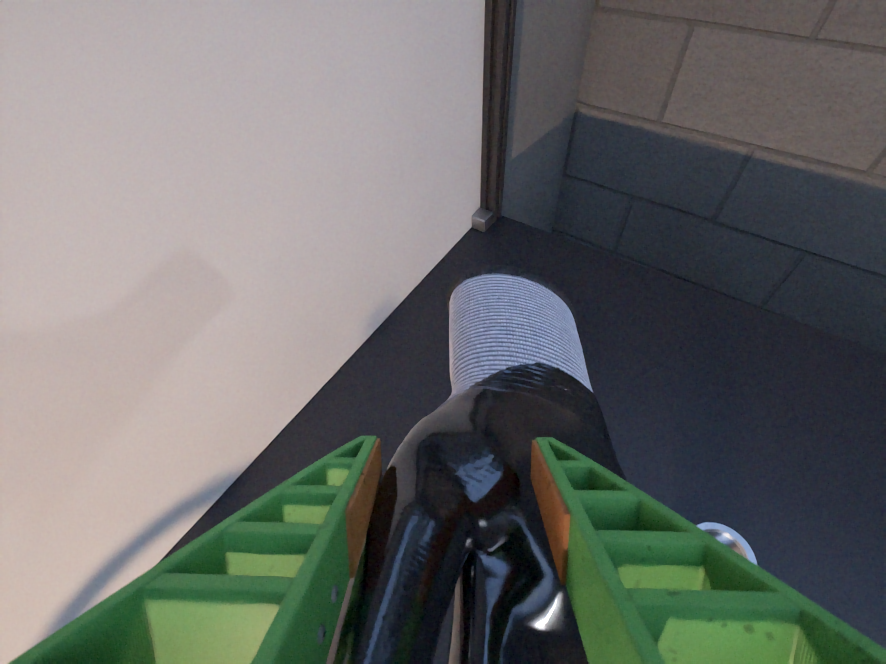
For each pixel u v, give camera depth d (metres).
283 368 0.541
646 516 0.086
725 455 0.528
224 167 0.366
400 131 0.529
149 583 0.066
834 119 0.838
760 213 1.025
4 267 0.275
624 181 1.173
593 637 0.070
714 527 0.447
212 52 0.320
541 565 0.114
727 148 0.977
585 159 1.198
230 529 0.080
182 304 0.389
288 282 0.484
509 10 0.561
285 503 0.093
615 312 0.667
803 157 0.906
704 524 0.450
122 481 0.417
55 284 0.302
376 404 0.607
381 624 0.086
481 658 0.099
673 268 1.259
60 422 0.345
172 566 0.070
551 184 1.235
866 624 0.423
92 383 0.353
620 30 0.950
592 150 1.169
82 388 0.348
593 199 1.266
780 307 1.147
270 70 0.362
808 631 0.059
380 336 0.676
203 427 0.473
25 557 0.370
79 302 0.319
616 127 1.092
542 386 0.158
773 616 0.060
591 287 0.700
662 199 1.144
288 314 0.506
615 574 0.066
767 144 0.928
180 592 0.065
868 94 0.788
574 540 0.081
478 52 0.590
